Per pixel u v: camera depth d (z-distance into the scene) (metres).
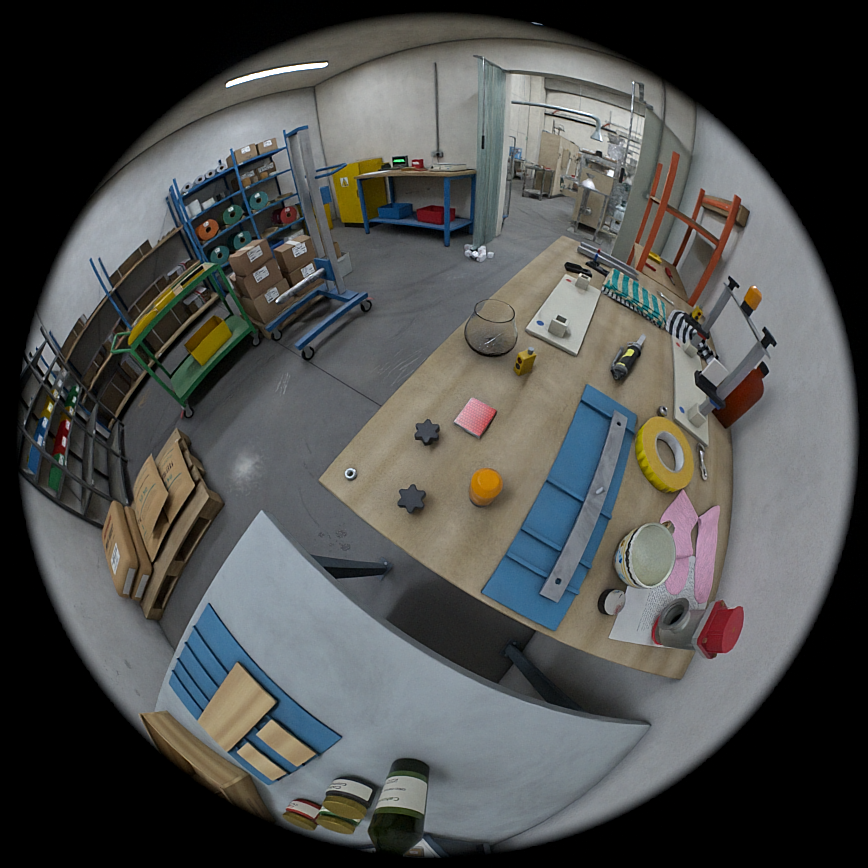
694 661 0.167
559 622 0.263
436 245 2.509
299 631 0.262
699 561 0.267
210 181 1.166
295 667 0.233
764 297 0.227
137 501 0.791
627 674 0.303
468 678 0.237
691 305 0.718
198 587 0.919
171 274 1.497
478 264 2.251
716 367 0.284
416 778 0.115
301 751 0.136
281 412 1.462
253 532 0.328
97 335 0.981
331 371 1.599
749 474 0.276
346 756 0.153
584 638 0.249
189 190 0.963
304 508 1.185
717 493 0.323
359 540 1.117
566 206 4.254
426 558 0.318
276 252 1.530
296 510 1.179
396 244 2.569
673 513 0.318
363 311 1.863
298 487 1.237
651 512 0.326
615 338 0.516
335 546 1.101
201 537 1.058
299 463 1.300
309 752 0.138
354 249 2.580
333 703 0.209
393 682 0.234
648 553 0.278
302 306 1.920
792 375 0.152
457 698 0.222
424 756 0.165
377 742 0.177
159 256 1.388
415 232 2.768
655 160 0.748
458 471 0.374
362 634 0.268
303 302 1.788
